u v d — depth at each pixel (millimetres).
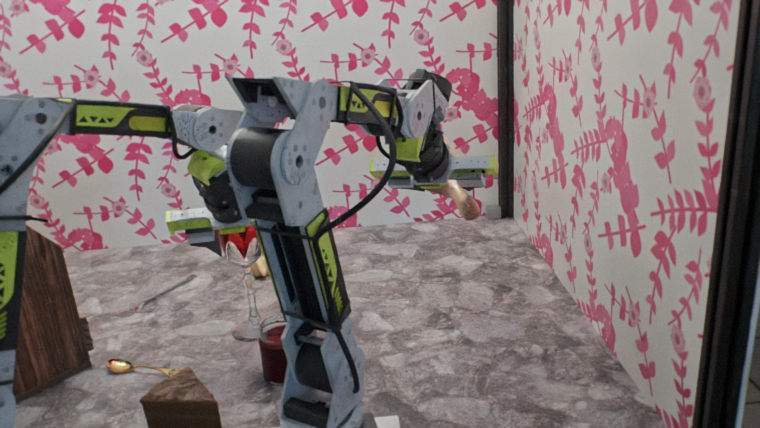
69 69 1367
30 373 962
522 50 1324
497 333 1050
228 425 877
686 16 689
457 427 843
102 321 1176
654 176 795
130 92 1391
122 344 1095
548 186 1229
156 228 1497
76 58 1360
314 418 707
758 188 575
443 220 1532
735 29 605
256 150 585
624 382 907
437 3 1375
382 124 610
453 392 913
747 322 620
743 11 543
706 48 656
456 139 1476
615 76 883
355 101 670
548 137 1203
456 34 1399
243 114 621
